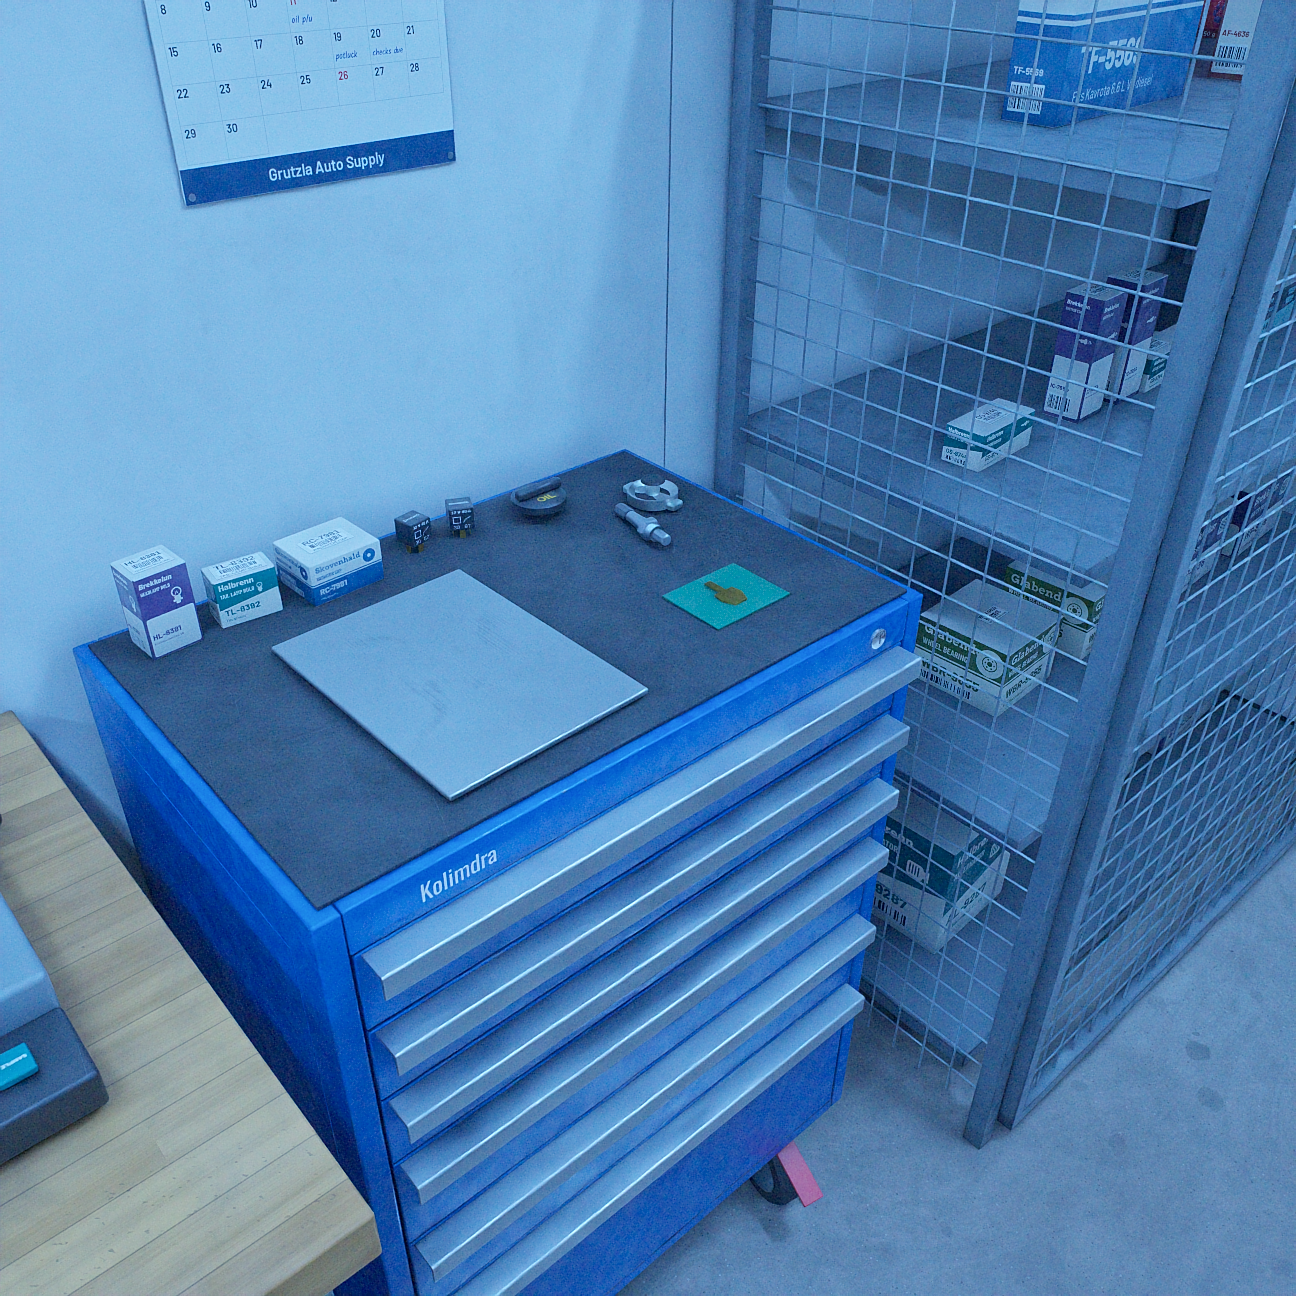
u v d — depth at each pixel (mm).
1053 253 1988
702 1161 1419
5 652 1088
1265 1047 1901
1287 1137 1768
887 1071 1861
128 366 1051
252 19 993
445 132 1154
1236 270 1040
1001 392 1694
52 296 985
